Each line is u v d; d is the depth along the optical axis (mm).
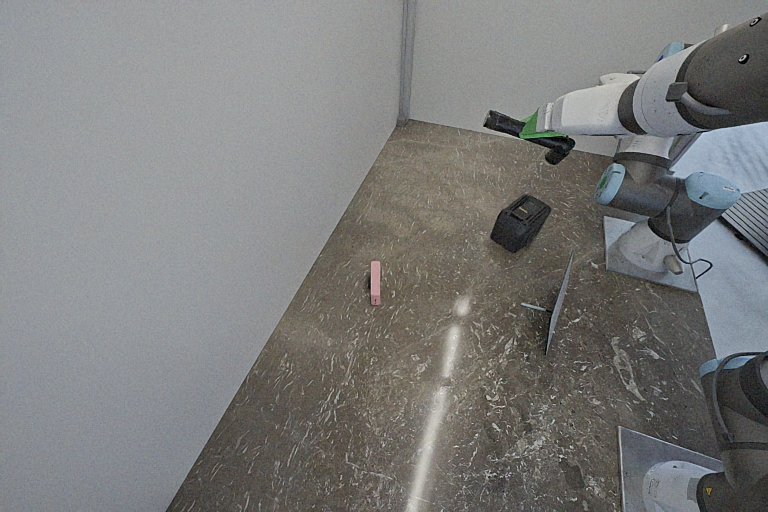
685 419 577
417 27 944
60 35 237
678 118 239
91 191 284
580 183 956
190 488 520
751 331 1439
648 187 655
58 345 293
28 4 218
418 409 589
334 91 652
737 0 699
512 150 1054
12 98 223
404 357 646
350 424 575
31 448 295
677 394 602
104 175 291
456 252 804
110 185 298
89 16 250
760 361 397
